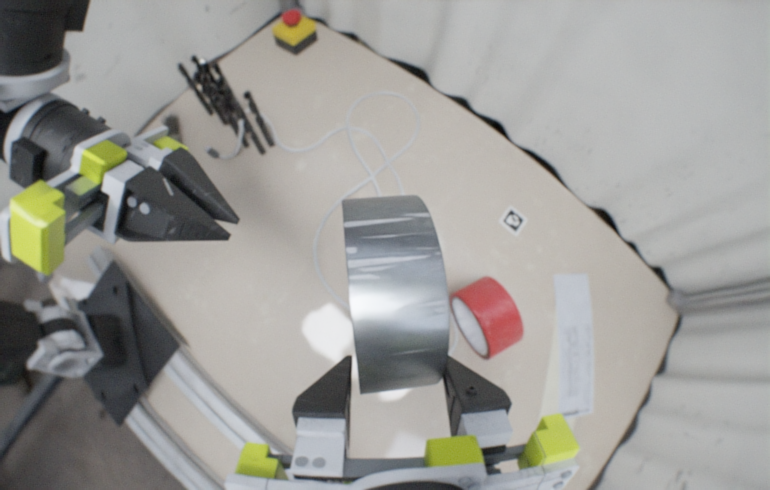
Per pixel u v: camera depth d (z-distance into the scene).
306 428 0.131
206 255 0.493
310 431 0.129
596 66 0.336
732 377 0.294
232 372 0.448
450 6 0.414
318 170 0.537
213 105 0.491
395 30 0.536
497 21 0.396
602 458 0.420
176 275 0.482
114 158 0.127
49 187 0.091
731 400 0.270
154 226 0.143
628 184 0.436
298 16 0.539
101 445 0.981
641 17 0.238
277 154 0.543
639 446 0.391
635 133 0.358
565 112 0.440
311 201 0.523
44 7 0.076
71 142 0.120
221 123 0.558
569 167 0.521
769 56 0.141
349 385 0.165
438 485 0.101
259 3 0.576
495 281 0.409
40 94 0.104
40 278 0.436
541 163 0.836
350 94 0.581
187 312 0.468
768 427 0.188
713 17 0.170
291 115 0.565
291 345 0.464
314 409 0.138
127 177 0.131
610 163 0.432
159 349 0.407
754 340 0.284
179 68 0.423
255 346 0.461
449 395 0.167
